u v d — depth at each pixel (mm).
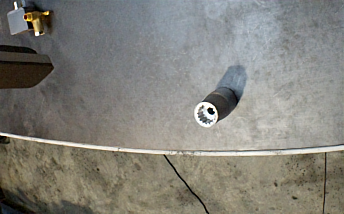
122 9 427
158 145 425
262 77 336
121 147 464
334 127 293
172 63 397
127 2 421
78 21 474
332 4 283
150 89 420
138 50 422
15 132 622
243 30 342
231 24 349
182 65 389
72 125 515
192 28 376
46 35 519
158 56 406
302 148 318
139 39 419
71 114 512
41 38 528
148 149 437
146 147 437
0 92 630
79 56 483
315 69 301
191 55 381
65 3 485
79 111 500
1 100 633
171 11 388
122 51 437
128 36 428
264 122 340
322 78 298
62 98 519
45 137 563
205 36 368
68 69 500
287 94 322
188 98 391
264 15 326
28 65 159
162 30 398
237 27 345
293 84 317
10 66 151
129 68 434
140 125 437
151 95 420
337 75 288
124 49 434
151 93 420
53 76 523
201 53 374
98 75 467
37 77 176
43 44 527
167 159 1663
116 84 450
